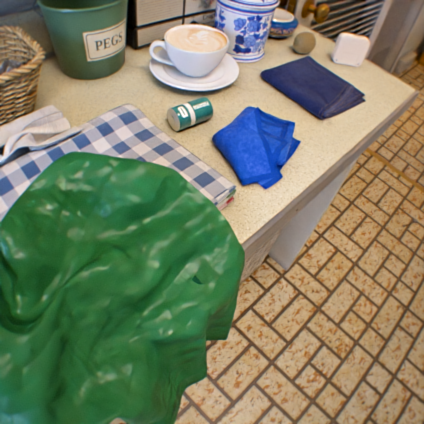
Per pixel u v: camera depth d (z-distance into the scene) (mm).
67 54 490
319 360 1186
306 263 1430
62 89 514
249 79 582
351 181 1762
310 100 536
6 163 367
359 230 1569
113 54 517
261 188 429
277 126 464
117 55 528
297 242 1237
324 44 718
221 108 520
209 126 491
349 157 488
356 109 569
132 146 411
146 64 579
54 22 444
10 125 428
